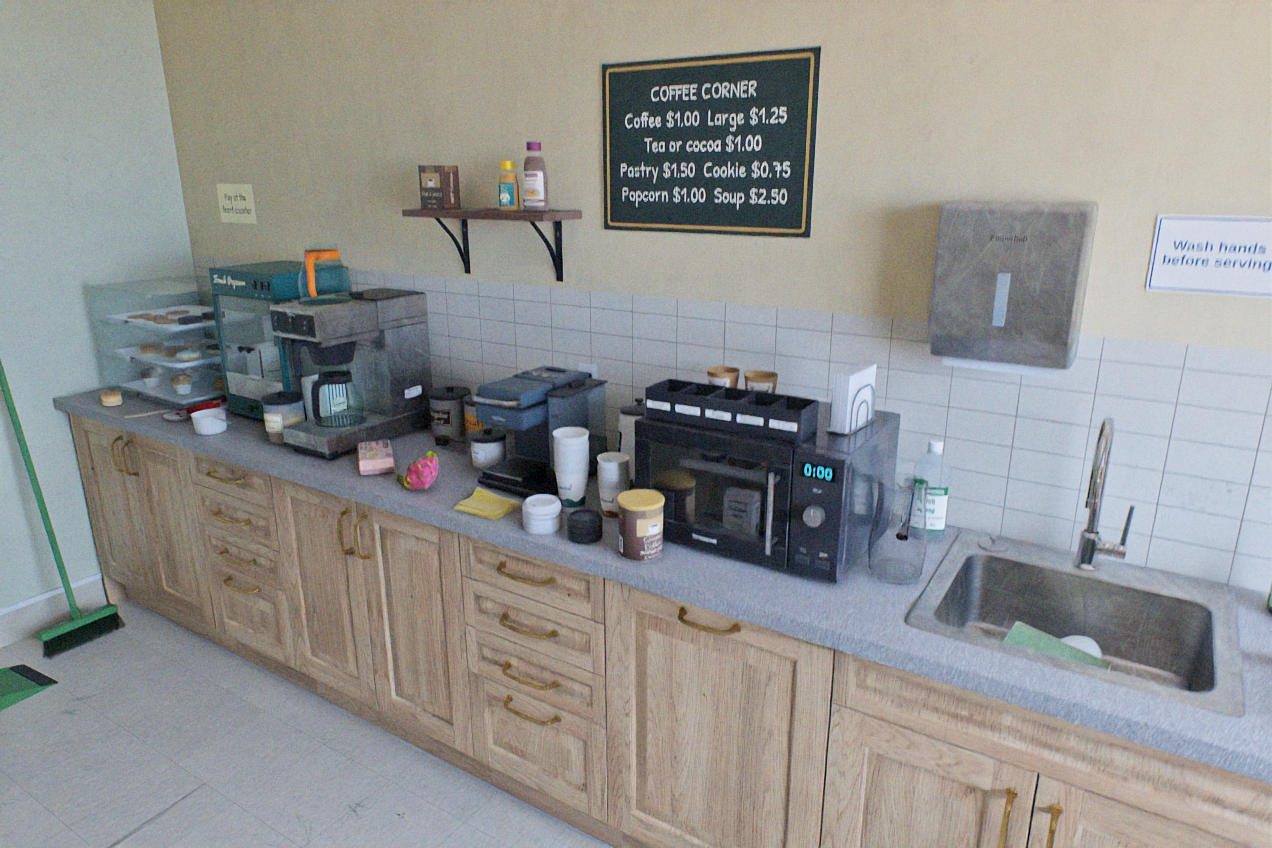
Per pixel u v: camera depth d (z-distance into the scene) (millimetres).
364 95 2791
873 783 1662
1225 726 1300
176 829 2304
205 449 2670
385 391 2656
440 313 2845
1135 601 1736
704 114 2138
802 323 2139
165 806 2388
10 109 2960
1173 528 1791
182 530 2973
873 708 1615
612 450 2581
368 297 2588
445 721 2393
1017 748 1476
